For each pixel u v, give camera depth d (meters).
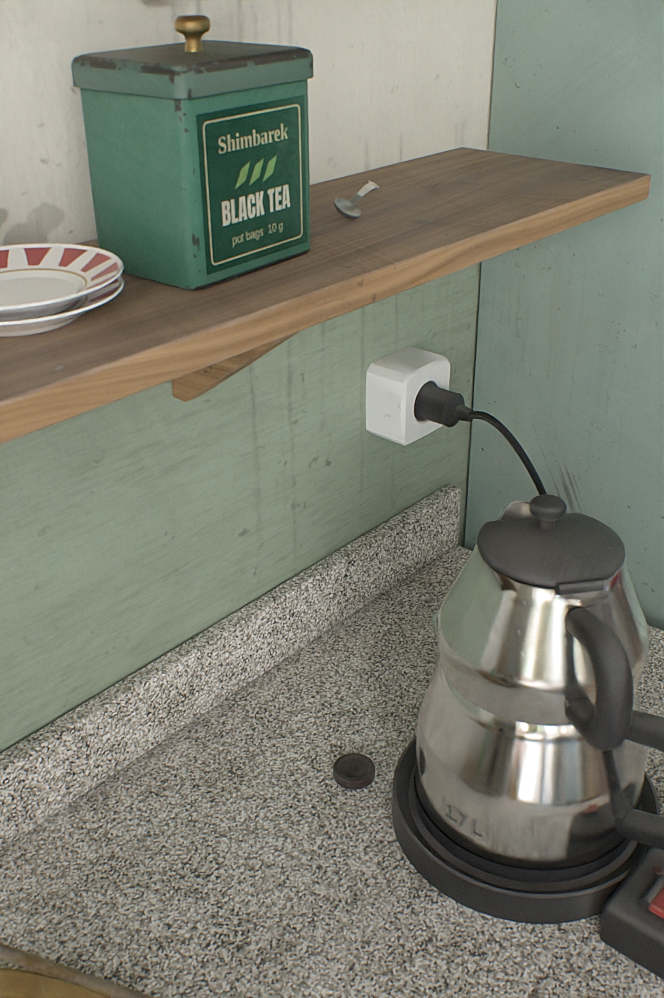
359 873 0.754
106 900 0.735
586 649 0.614
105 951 0.698
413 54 0.872
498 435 1.103
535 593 0.648
